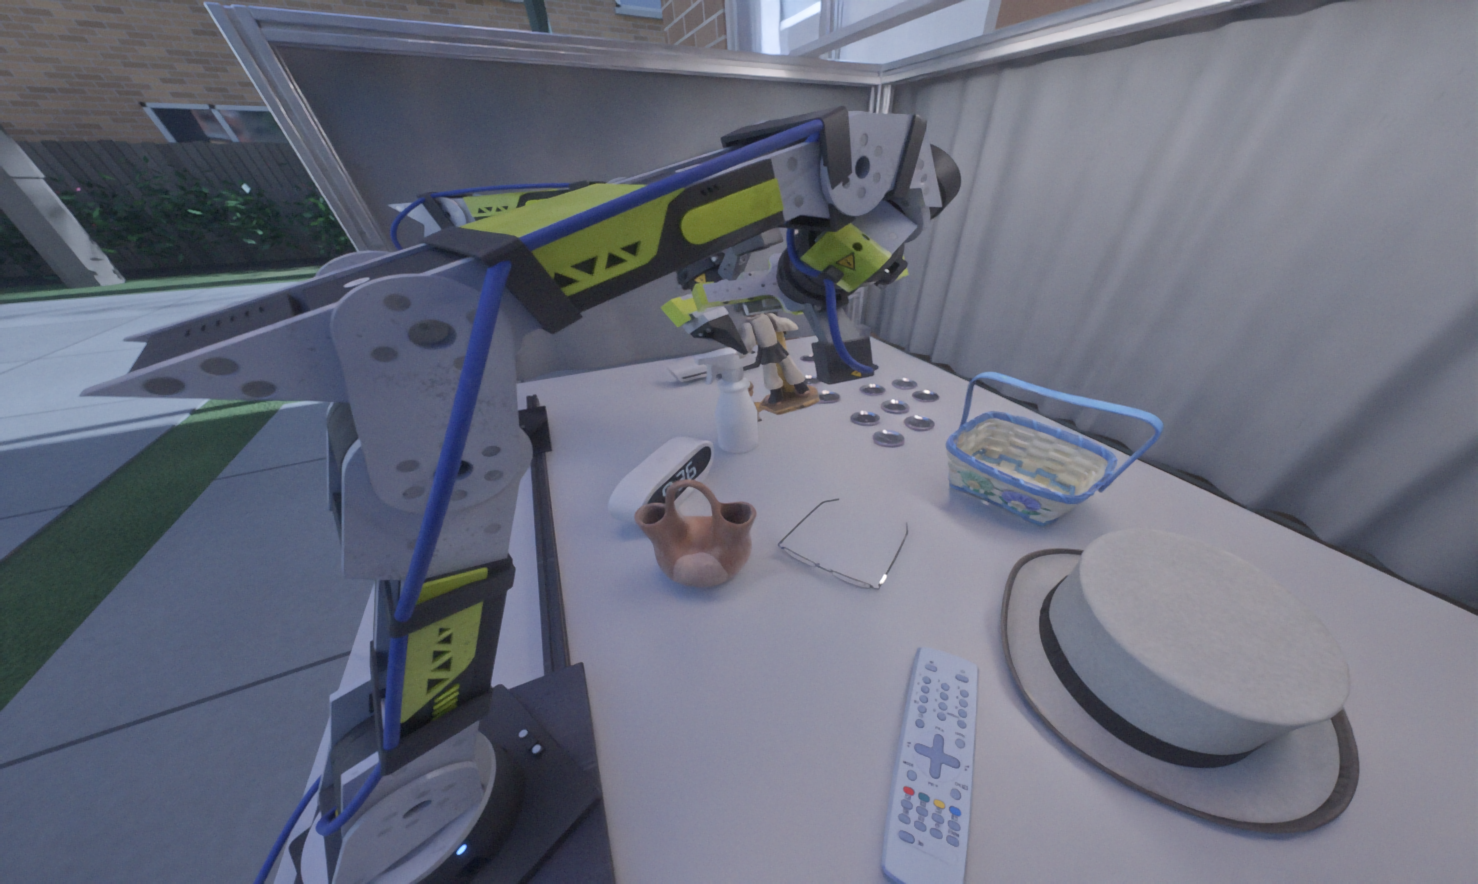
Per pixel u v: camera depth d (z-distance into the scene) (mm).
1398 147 448
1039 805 342
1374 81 452
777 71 838
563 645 443
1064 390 830
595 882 291
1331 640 347
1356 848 319
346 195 701
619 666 441
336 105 683
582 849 305
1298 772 352
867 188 232
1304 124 500
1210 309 625
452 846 256
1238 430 641
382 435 141
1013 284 873
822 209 225
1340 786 335
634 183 208
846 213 231
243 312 139
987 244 890
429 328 184
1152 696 339
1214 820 325
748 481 701
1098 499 656
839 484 692
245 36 580
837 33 732
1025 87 740
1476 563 478
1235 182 555
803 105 939
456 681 213
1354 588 514
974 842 324
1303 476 587
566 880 292
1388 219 468
